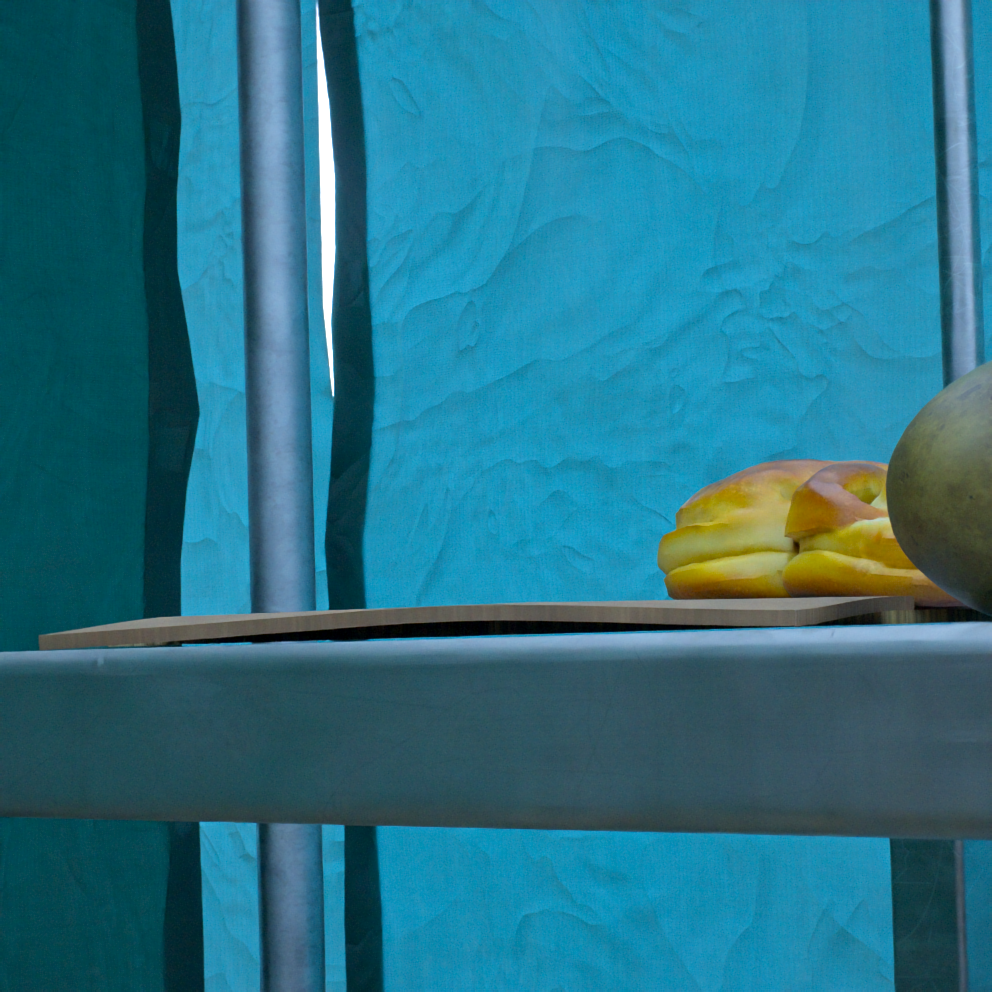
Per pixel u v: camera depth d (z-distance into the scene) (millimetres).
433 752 617
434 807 617
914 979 1213
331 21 1896
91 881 1791
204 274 1968
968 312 1211
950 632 542
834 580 884
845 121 1663
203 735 660
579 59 1781
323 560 1912
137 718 674
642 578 1729
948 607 874
